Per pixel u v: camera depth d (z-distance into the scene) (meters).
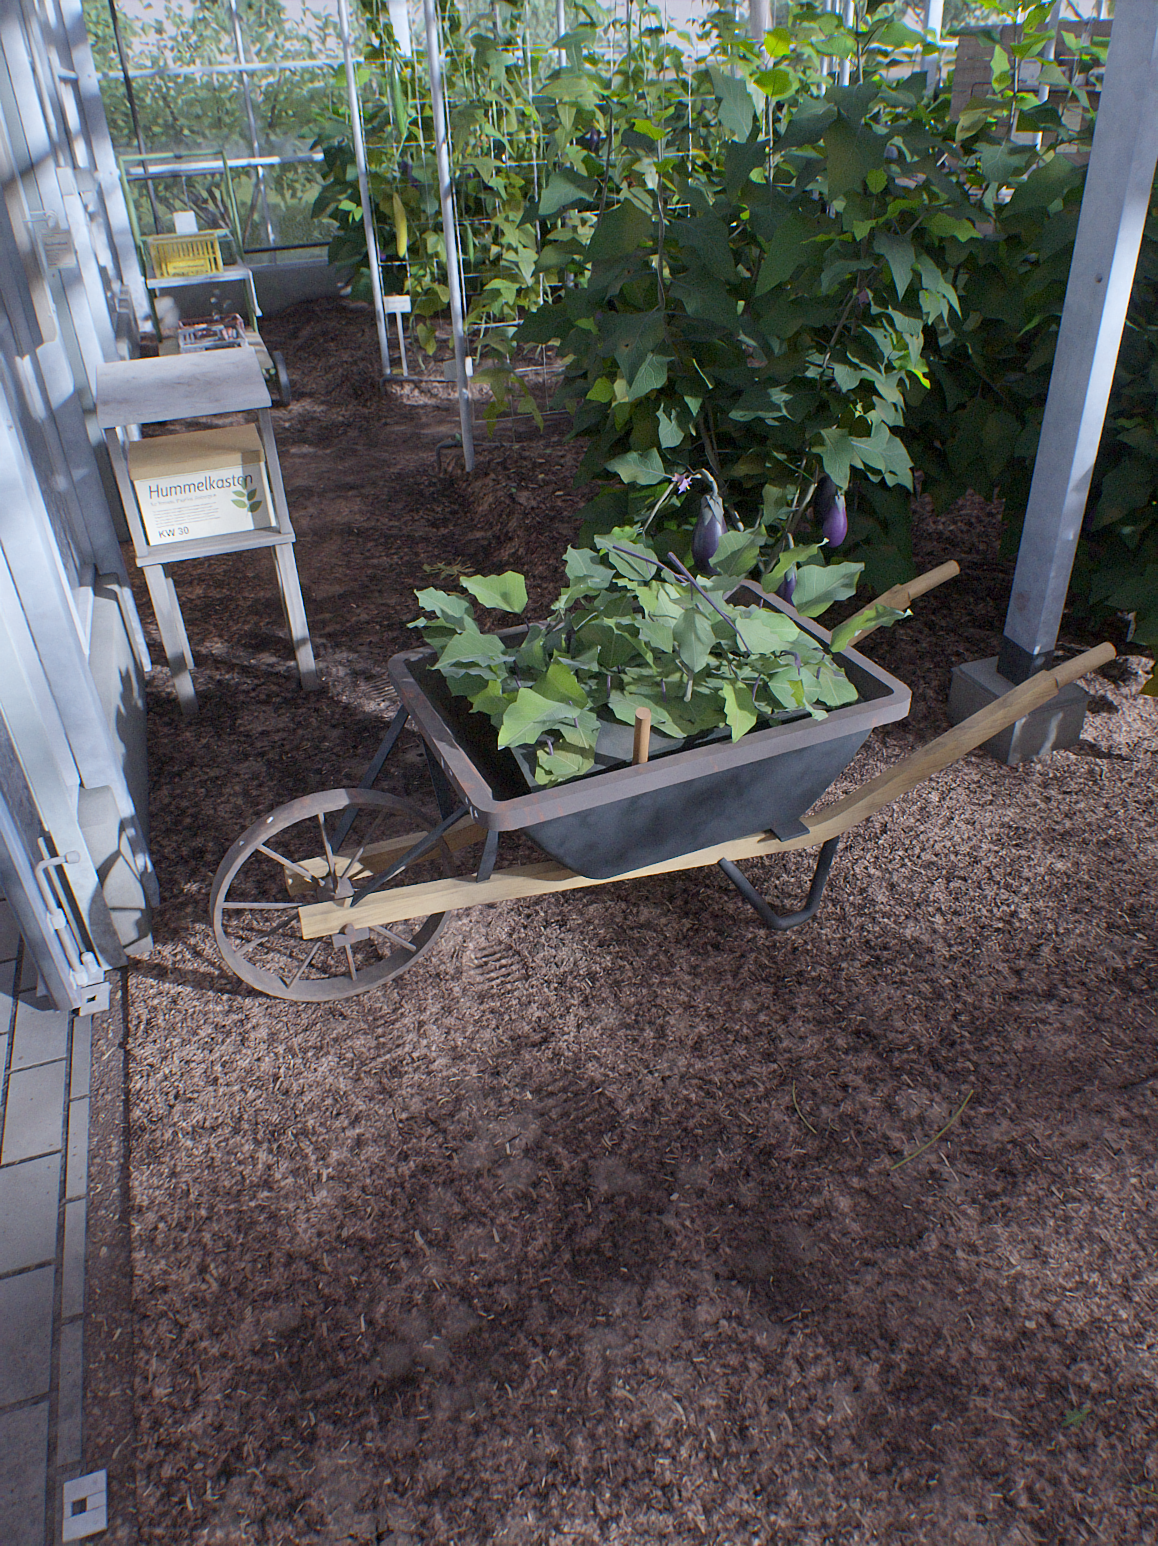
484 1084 1.728
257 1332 1.395
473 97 4.914
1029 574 2.343
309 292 7.325
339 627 3.161
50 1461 1.268
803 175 1.905
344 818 1.863
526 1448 1.264
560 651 1.825
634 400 2.197
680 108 1.994
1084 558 2.734
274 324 7.075
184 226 5.342
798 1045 1.774
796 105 6.870
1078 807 2.297
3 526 1.679
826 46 1.858
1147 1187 1.526
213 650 3.060
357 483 4.246
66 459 2.635
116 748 2.132
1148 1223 1.478
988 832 2.237
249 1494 1.228
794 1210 1.520
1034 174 2.302
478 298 5.421
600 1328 1.386
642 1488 1.224
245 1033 1.839
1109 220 1.928
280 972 1.958
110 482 3.710
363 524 3.869
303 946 2.015
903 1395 1.300
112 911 1.951
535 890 1.838
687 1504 1.208
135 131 6.416
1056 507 2.220
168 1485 1.236
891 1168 1.571
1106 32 4.459
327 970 1.962
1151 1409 1.272
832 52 1.845
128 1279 1.469
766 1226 1.502
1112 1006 1.822
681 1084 1.716
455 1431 1.284
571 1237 1.498
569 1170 1.590
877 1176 1.562
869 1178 1.560
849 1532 1.176
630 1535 1.181
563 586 3.127
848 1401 1.296
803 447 2.226
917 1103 1.665
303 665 2.803
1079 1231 1.474
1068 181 2.276
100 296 4.165
